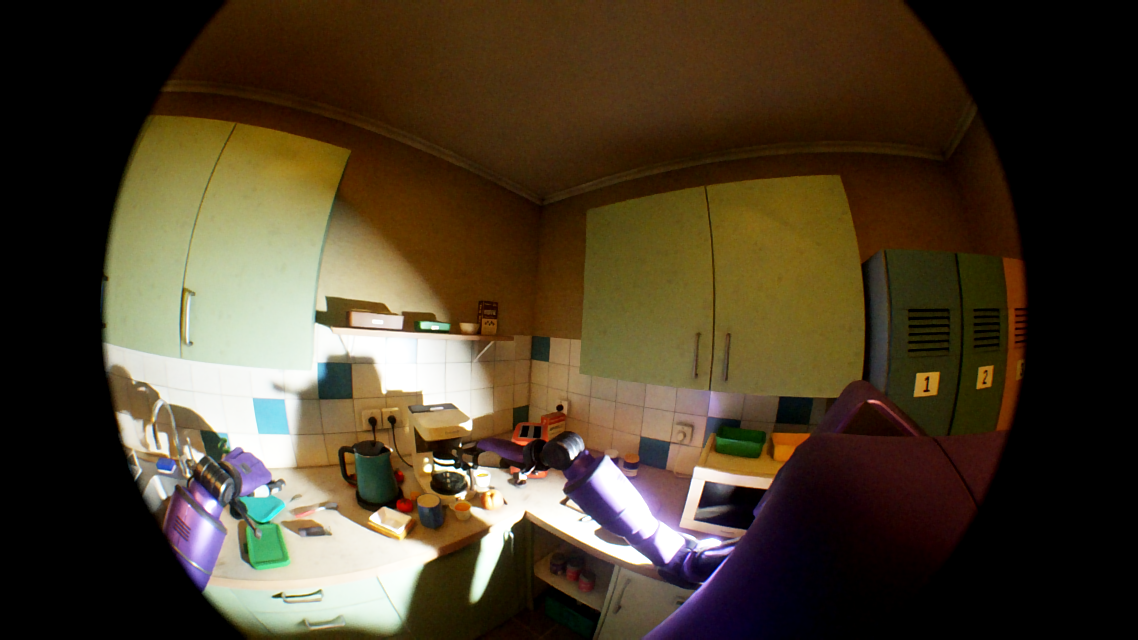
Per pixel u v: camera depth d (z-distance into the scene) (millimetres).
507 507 749
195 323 195
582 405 1375
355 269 856
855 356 423
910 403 224
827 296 497
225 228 263
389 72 556
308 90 460
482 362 1362
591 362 972
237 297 316
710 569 286
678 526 629
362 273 882
